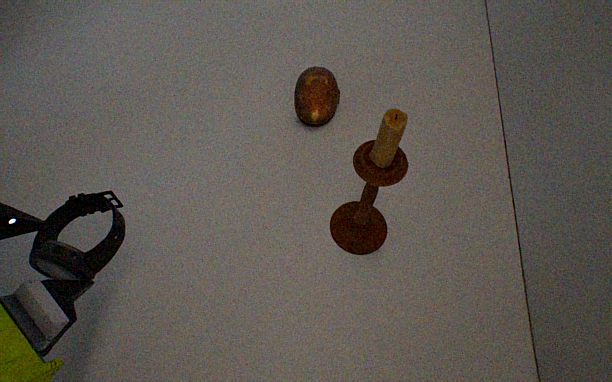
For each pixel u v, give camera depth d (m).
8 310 0.260
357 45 0.544
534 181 0.397
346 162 0.458
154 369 0.359
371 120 0.486
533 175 0.400
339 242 0.410
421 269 0.401
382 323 0.377
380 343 0.369
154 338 0.371
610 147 0.297
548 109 0.385
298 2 0.584
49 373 0.249
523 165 0.422
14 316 0.258
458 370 0.358
